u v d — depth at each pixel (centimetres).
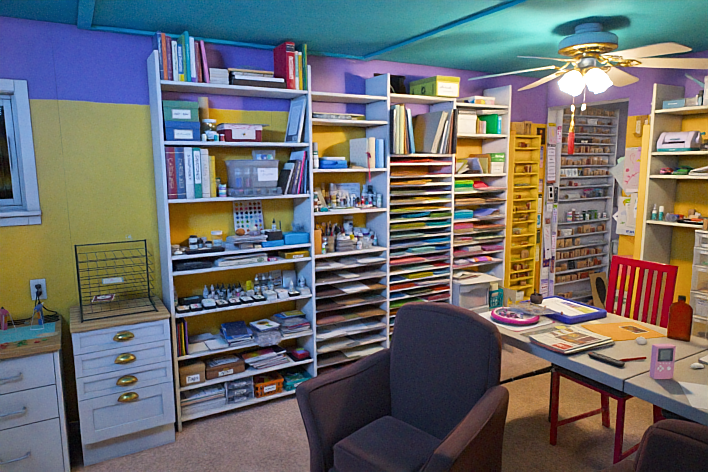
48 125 269.0
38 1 230.6
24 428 235.4
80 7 233.4
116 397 261.0
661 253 369.3
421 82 366.4
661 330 248.4
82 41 272.1
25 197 267.8
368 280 374.5
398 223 366.2
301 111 314.0
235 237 304.5
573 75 277.4
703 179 352.4
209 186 288.9
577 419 285.5
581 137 490.1
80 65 273.0
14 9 242.3
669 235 371.8
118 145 287.0
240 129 295.9
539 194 470.7
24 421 235.0
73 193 278.7
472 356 210.7
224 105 314.2
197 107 278.7
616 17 262.9
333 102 351.9
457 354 215.8
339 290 344.7
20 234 268.7
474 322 213.8
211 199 288.7
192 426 301.9
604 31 291.0
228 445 281.2
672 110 333.0
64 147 273.9
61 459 244.9
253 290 321.5
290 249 331.5
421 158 396.5
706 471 142.4
